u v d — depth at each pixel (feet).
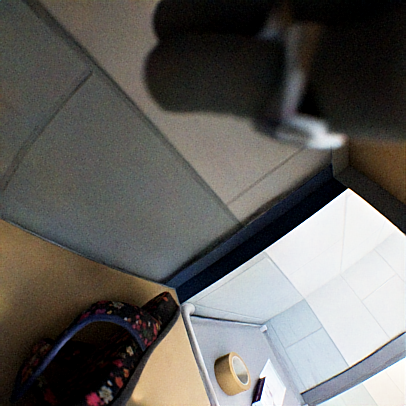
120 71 0.456
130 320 0.439
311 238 1.552
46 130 0.477
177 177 0.744
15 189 0.539
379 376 4.045
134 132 0.580
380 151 0.693
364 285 2.710
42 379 0.249
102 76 0.448
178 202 0.827
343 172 0.979
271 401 1.581
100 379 0.269
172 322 0.654
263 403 1.458
